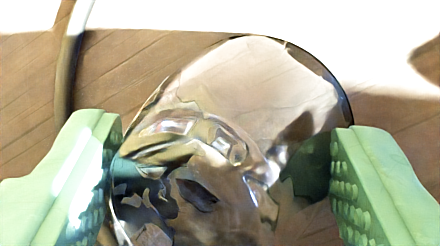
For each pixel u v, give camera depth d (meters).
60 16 0.174
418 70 0.126
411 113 0.128
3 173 0.197
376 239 0.080
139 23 0.161
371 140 0.102
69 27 0.166
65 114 0.173
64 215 0.081
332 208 0.107
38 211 0.081
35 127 0.186
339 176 0.104
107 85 0.169
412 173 0.093
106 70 0.169
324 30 0.135
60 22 0.175
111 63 0.167
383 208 0.081
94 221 0.099
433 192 0.129
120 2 0.163
